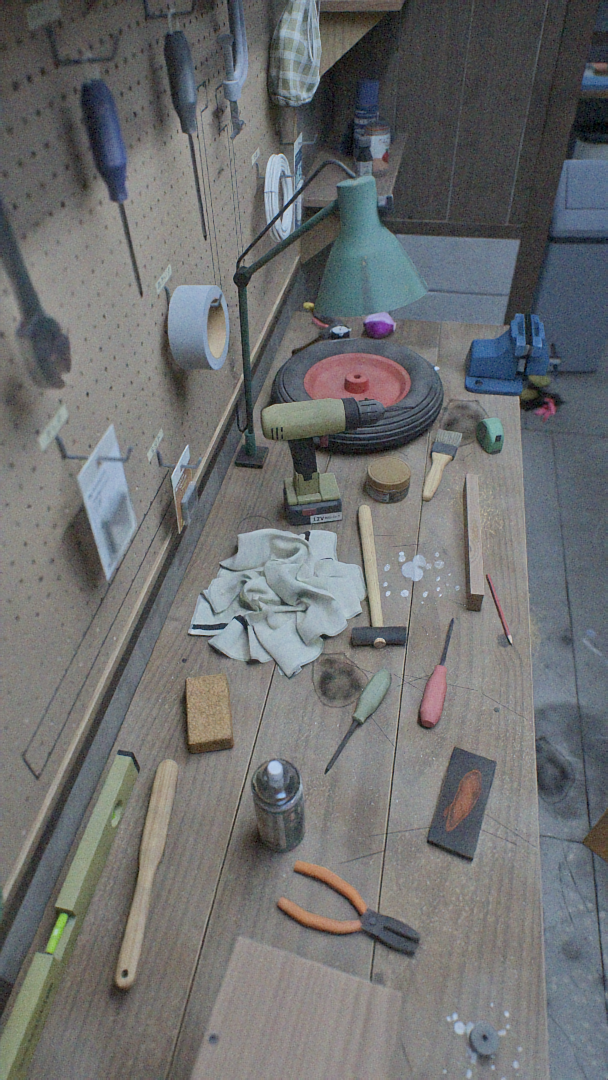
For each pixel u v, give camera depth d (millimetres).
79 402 701
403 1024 734
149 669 1067
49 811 731
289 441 1165
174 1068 714
